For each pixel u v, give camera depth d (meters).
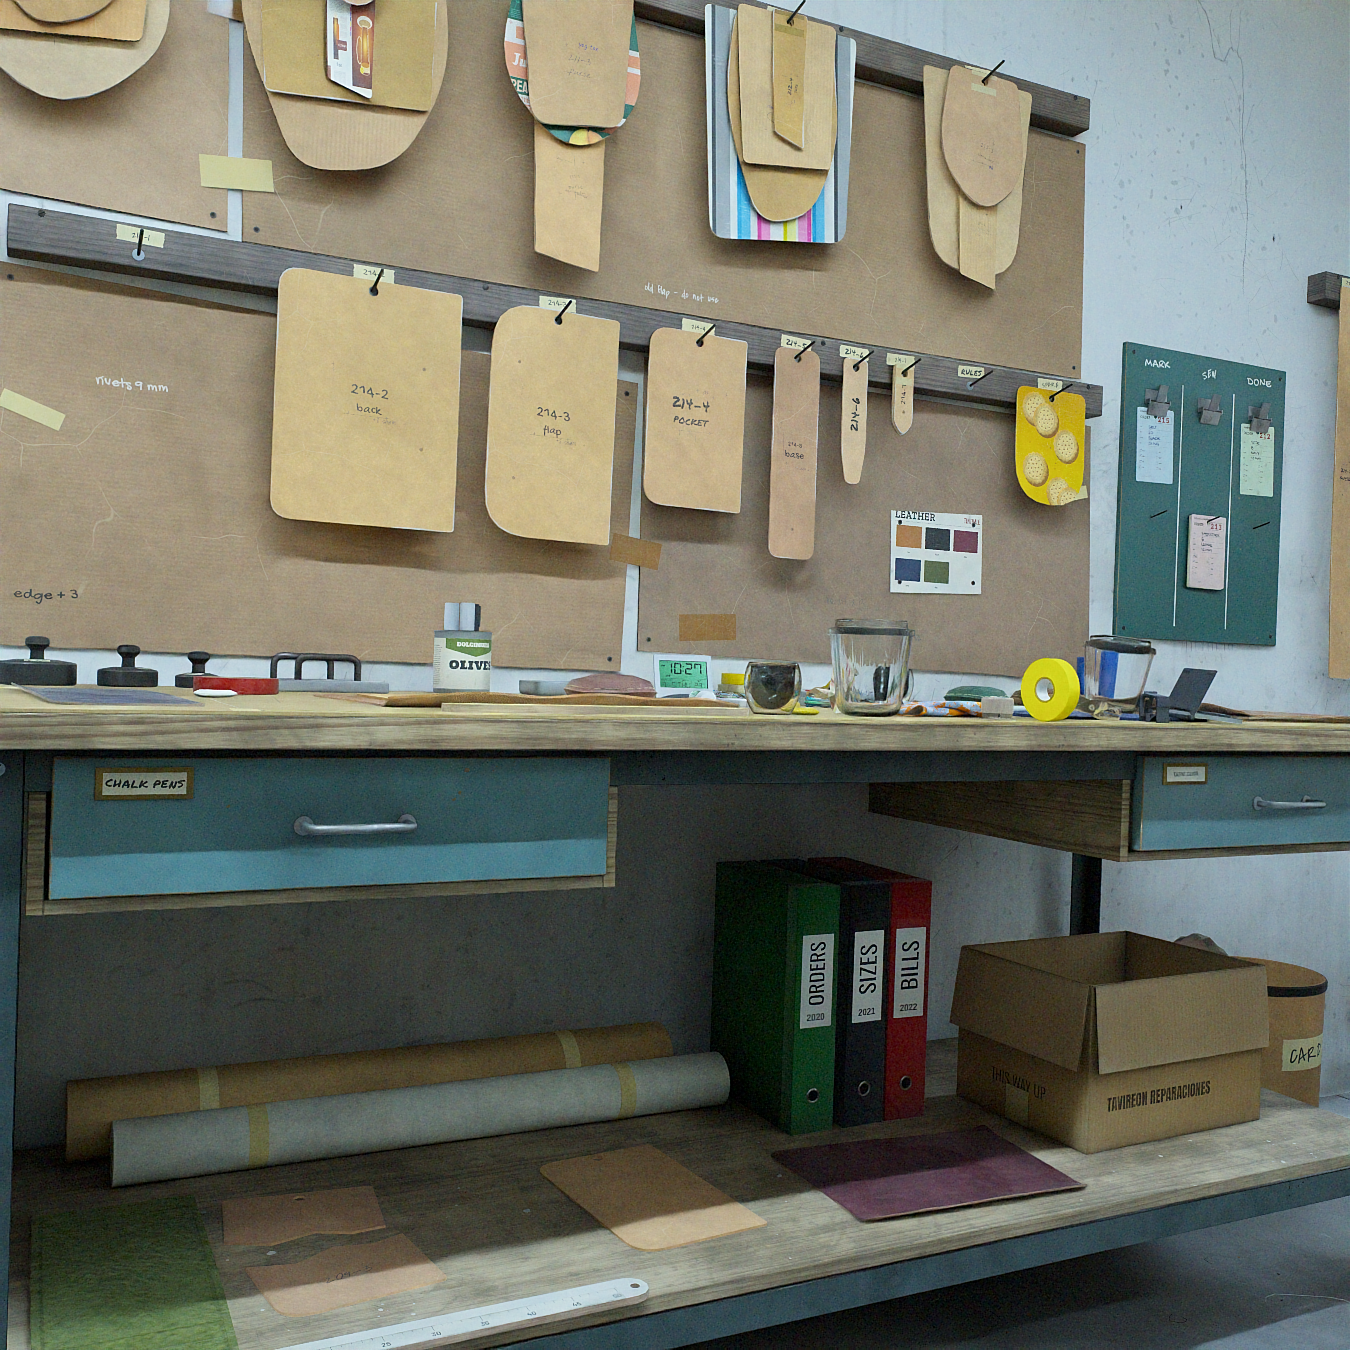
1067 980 1.887
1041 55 2.544
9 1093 1.112
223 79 1.872
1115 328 2.645
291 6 1.853
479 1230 1.543
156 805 1.148
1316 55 2.889
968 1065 2.072
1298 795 1.802
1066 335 2.580
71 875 1.119
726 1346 1.795
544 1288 1.406
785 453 2.239
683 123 2.198
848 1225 1.591
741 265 2.253
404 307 1.942
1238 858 2.838
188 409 1.860
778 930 1.933
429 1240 1.512
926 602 2.444
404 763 1.245
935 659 2.456
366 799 1.230
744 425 2.263
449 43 2.016
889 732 1.449
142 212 1.828
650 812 2.206
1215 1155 1.870
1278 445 2.844
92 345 1.803
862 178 2.359
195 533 1.868
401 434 1.944
